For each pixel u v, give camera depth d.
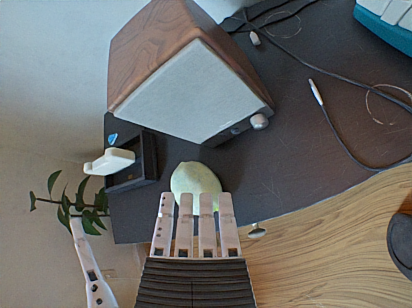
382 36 0.207
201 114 0.250
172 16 0.173
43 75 0.421
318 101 0.269
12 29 0.296
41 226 0.669
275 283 0.677
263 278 0.716
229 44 0.240
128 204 0.483
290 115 0.299
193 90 0.205
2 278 0.530
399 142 0.187
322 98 0.272
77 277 0.693
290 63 0.311
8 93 0.419
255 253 0.771
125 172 0.489
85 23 0.343
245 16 0.370
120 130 0.564
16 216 0.597
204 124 0.273
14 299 0.535
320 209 0.662
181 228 0.178
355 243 0.530
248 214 0.309
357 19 0.231
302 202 0.264
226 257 0.141
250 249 0.788
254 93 0.239
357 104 0.234
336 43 0.260
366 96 0.224
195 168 0.315
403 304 0.447
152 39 0.182
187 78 0.187
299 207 0.265
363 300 0.481
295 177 0.278
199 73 0.185
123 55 0.212
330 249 0.588
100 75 0.531
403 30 0.186
